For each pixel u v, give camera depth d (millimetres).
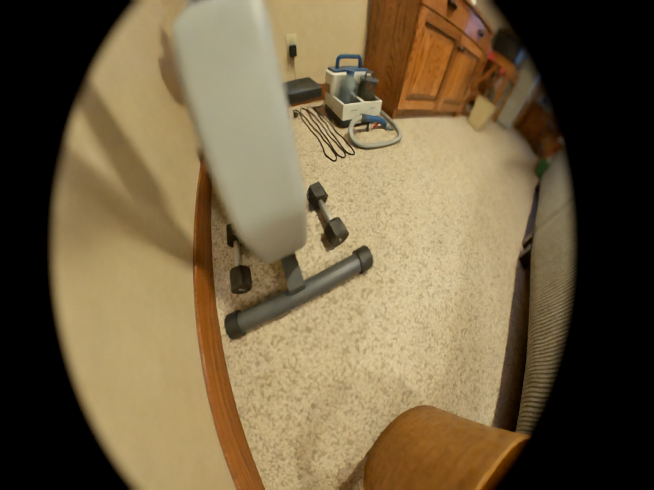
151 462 73
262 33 96
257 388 356
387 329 405
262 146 150
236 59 100
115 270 138
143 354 151
